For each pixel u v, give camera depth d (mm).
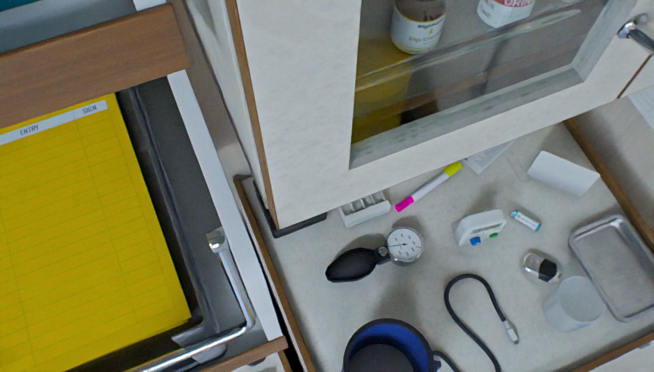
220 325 586
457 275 944
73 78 280
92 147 582
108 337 502
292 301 923
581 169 942
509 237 974
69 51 265
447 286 930
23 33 286
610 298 929
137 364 501
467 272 947
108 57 278
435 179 1004
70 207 554
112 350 499
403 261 927
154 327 507
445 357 881
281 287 914
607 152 1135
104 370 499
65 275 525
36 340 501
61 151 580
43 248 536
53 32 286
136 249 537
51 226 545
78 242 539
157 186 574
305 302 922
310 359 868
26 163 573
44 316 509
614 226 981
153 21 270
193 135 415
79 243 539
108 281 524
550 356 891
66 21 289
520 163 1034
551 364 886
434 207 995
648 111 941
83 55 270
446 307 919
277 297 970
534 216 990
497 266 952
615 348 898
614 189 998
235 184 990
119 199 559
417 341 783
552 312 920
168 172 658
